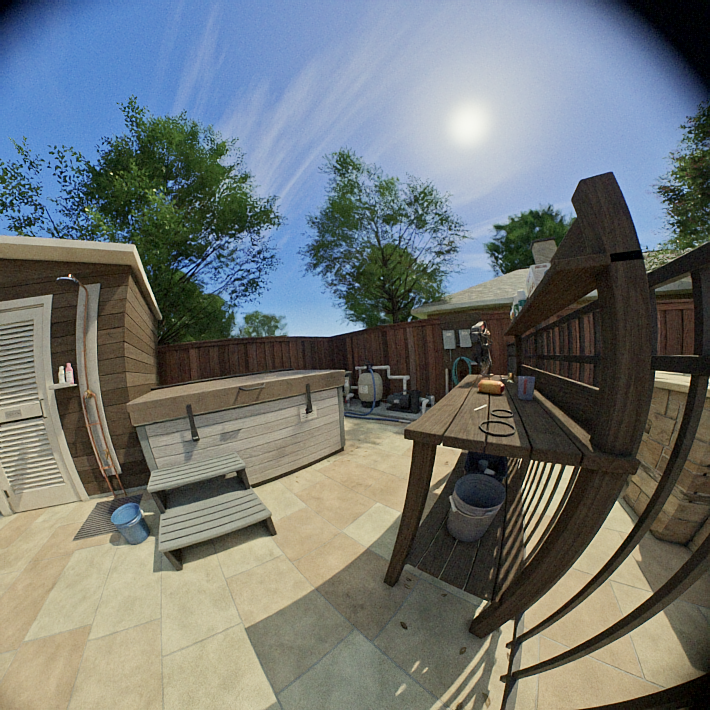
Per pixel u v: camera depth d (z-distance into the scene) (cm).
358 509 118.9
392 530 91.0
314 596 51.5
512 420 32.1
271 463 163.5
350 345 504.2
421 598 40.2
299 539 93.3
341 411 217.2
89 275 70.3
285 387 167.8
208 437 127.6
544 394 42.4
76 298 65.9
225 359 381.2
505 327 200.3
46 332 48.7
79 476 69.6
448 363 286.4
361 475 165.8
